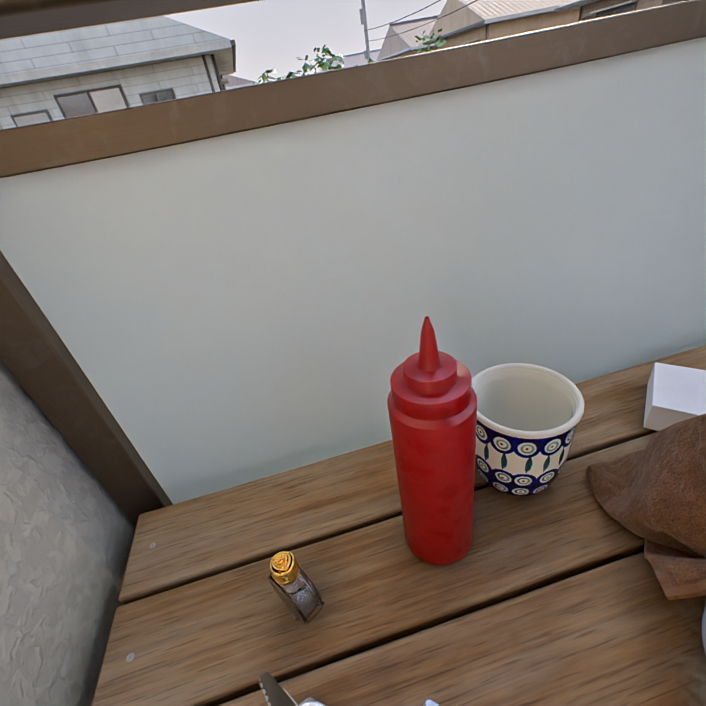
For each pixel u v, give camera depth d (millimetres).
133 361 354
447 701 243
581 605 273
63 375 327
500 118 320
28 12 212
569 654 252
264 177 301
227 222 312
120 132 258
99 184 279
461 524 282
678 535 257
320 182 313
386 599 296
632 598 272
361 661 266
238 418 415
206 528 372
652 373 417
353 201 327
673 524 258
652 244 426
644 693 233
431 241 362
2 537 276
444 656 261
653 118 352
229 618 302
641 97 339
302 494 387
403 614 286
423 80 284
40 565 302
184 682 273
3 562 272
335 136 298
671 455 276
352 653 279
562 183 363
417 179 330
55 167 260
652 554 264
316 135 295
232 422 415
